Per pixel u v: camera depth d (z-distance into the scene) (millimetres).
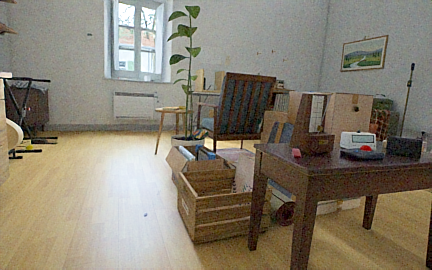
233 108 2210
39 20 3209
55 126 3457
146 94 3799
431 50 3408
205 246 1062
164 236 1117
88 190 1559
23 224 1145
